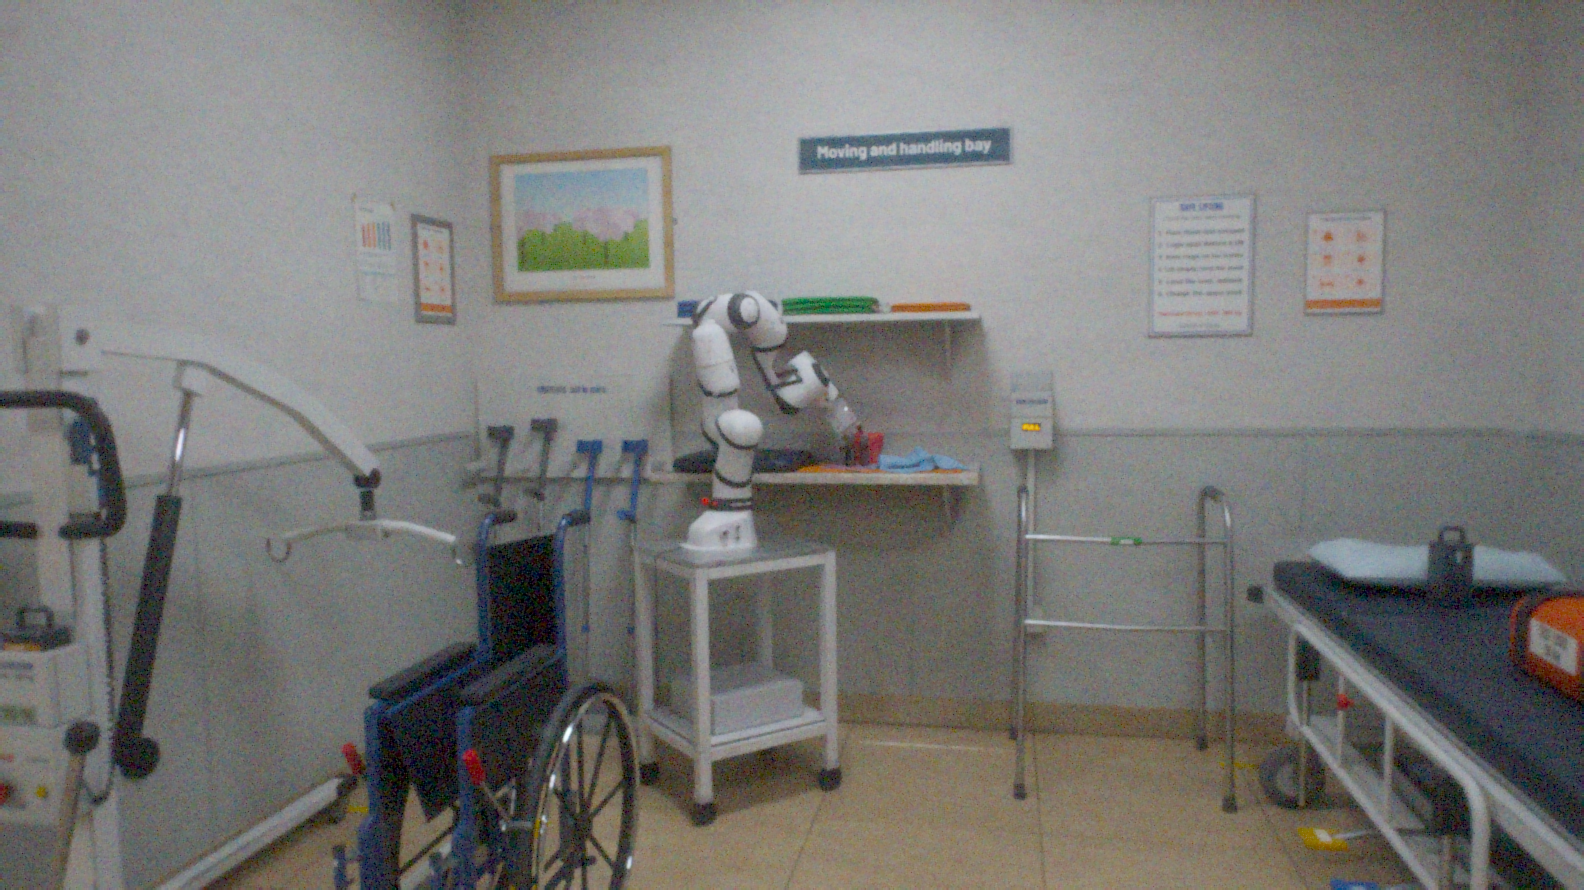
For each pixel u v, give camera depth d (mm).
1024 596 3018
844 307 3360
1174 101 3352
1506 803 1633
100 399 2285
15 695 1713
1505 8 3156
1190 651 3486
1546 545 3097
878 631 3678
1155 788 3111
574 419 3802
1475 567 2608
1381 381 3307
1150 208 3385
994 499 3564
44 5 2149
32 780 1722
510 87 3762
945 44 3468
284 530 2870
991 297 3510
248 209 2731
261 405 2780
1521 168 3184
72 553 1774
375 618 3287
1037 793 3090
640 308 3741
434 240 3612
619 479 3810
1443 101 3208
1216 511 3433
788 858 2707
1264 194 3325
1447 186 3226
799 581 3716
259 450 2773
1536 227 3159
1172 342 3414
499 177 3790
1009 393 3525
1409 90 3223
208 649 2597
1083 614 3541
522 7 3728
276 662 2840
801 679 3746
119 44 2331
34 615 2130
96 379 2274
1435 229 3242
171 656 2481
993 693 3621
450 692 2051
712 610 3786
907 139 3509
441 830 2899
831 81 3548
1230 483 3418
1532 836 1542
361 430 3213
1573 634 1842
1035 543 3551
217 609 2626
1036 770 3261
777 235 3627
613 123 3702
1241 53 3303
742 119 3615
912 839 2803
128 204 2356
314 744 2998
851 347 3612
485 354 3867
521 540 2306
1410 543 3332
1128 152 3390
